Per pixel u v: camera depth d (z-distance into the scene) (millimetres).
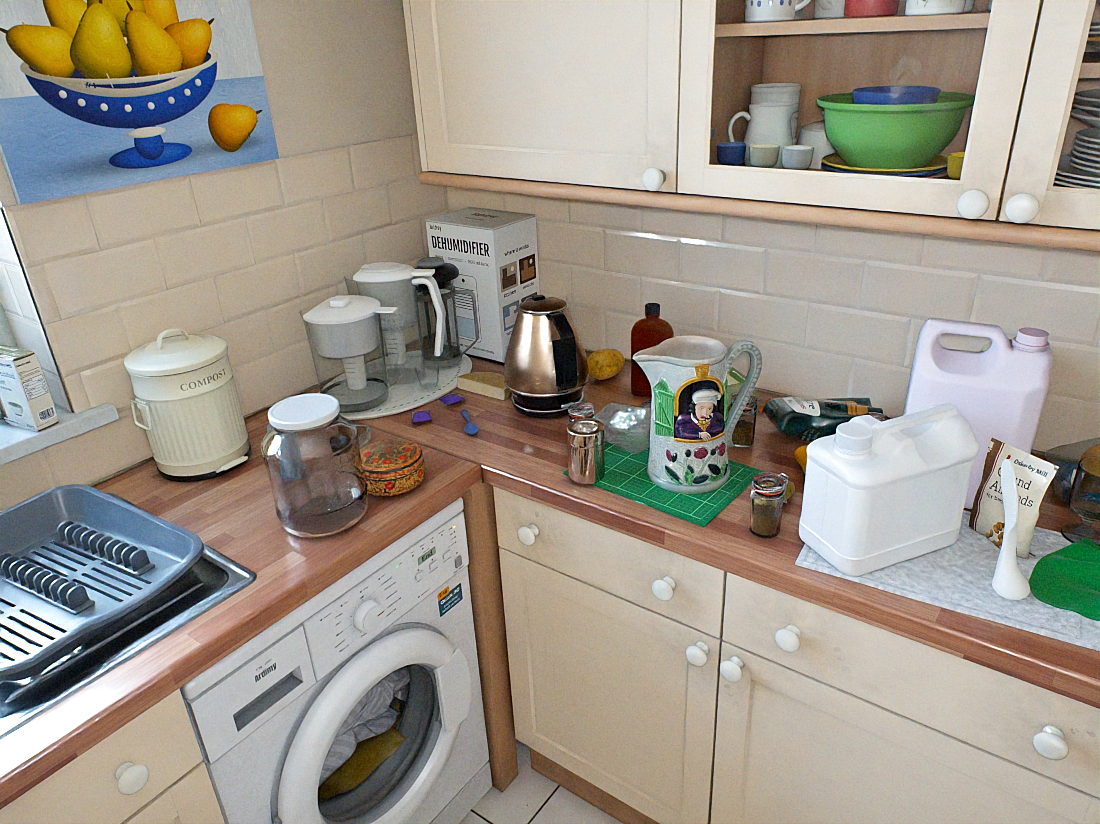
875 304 1553
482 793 1885
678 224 1741
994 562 1193
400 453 1444
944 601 1119
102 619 1105
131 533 1335
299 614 1268
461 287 1972
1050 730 1056
